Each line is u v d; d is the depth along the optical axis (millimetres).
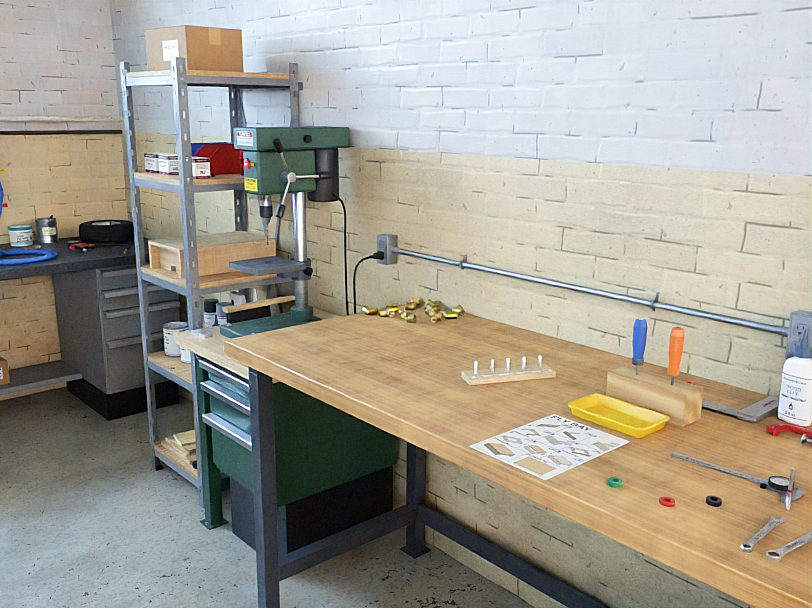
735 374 1908
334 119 2947
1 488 3320
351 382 1915
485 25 2328
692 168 1910
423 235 2673
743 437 1612
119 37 4260
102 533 2972
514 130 2306
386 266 2849
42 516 3095
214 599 2578
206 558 2809
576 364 2059
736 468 1473
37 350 4372
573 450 1542
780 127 1743
